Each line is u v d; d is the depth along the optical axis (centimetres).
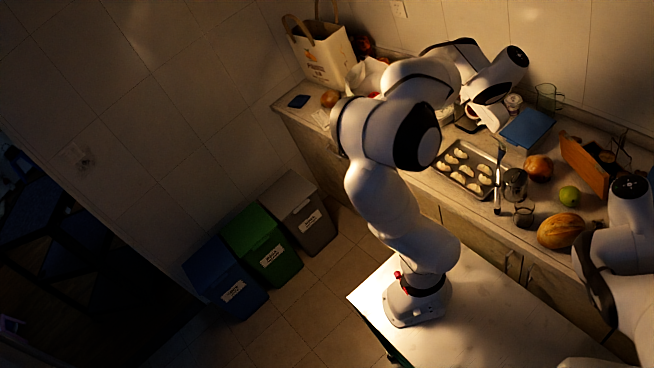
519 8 110.7
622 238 53.2
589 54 101.2
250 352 201.7
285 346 197.3
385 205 68.2
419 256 82.4
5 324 277.5
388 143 60.8
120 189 166.6
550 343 89.7
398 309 106.7
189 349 216.0
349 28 197.6
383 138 61.2
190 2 148.5
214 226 211.1
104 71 139.5
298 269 224.8
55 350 254.3
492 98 86.4
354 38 188.6
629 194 53.4
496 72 83.1
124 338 238.7
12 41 110.8
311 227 213.8
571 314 106.1
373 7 169.6
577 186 105.8
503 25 121.2
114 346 237.0
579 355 84.4
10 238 176.5
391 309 110.4
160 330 232.9
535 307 97.6
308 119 177.2
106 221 168.0
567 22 99.9
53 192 187.8
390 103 63.8
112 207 167.6
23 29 111.6
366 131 63.3
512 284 104.7
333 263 221.6
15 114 122.8
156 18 143.0
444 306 106.7
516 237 103.9
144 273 244.8
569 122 122.1
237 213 217.4
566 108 121.7
